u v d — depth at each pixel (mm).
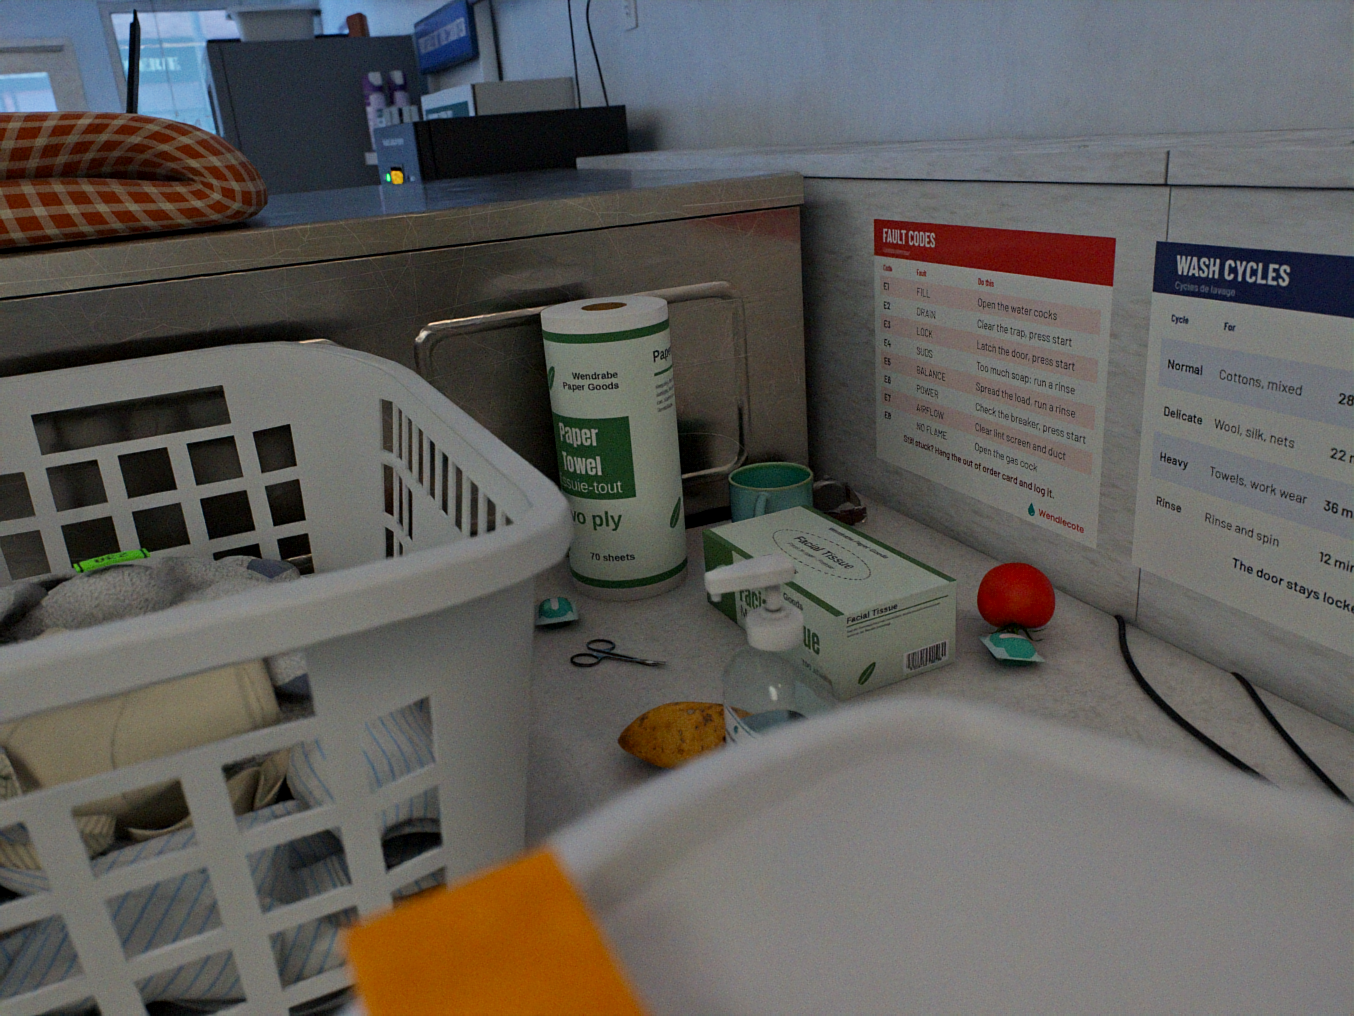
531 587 528
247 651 387
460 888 169
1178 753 736
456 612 456
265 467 1027
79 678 365
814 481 1382
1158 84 1037
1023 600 866
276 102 3489
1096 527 932
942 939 191
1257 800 222
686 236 1136
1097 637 900
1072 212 883
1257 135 864
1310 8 887
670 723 739
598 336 952
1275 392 745
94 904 425
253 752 427
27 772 553
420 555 425
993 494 1052
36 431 938
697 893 207
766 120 1733
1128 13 1052
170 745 561
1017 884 204
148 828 594
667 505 1029
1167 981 550
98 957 437
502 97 2453
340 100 3564
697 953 191
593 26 2324
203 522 927
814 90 1587
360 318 1023
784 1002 179
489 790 513
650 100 2131
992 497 1055
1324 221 688
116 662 369
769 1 1651
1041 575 880
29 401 863
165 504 913
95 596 686
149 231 930
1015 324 973
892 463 1206
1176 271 800
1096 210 859
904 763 247
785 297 1206
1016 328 973
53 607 693
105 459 890
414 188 1541
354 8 4925
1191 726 755
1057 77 1152
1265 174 712
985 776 241
